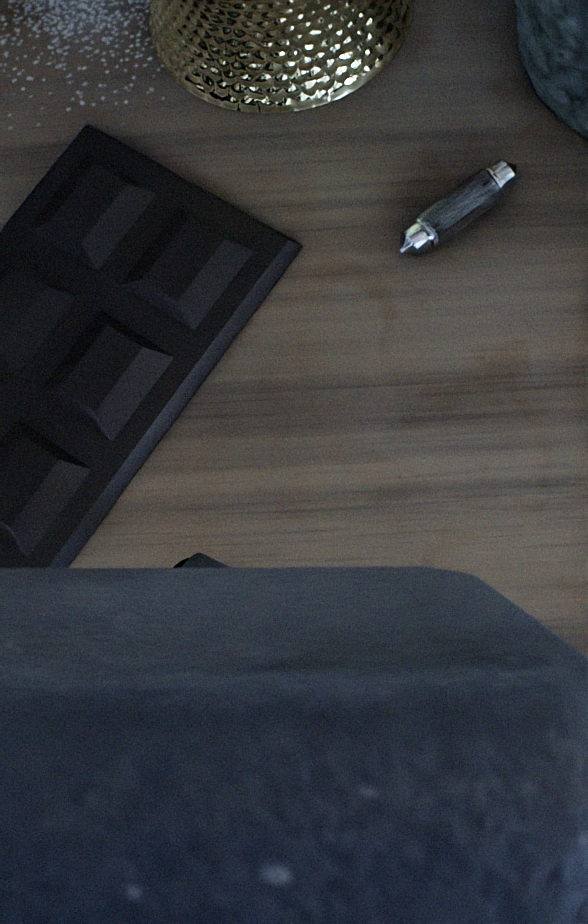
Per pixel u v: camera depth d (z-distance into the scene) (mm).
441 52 349
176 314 327
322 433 319
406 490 313
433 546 309
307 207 338
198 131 348
